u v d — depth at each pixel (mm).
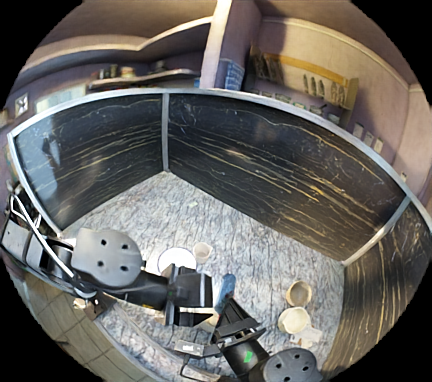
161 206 721
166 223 635
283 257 556
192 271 177
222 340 94
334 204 439
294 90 877
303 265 511
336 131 312
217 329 110
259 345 82
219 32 448
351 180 355
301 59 657
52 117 183
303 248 602
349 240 426
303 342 161
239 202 759
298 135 432
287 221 628
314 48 505
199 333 248
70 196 400
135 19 433
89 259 62
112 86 1221
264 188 628
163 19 612
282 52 708
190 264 475
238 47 627
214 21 397
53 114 181
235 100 504
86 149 422
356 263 366
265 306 352
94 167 501
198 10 514
